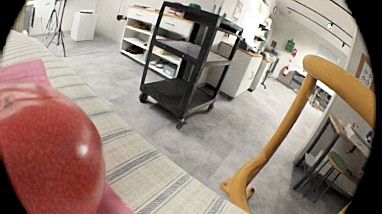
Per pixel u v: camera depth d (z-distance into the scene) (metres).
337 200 1.226
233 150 1.636
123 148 0.120
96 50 2.850
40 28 2.714
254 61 2.597
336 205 1.148
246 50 2.399
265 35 5.293
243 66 2.415
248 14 2.847
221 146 1.637
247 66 2.384
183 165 1.293
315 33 4.773
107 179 0.093
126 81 2.160
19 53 0.178
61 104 0.056
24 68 0.149
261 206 1.100
